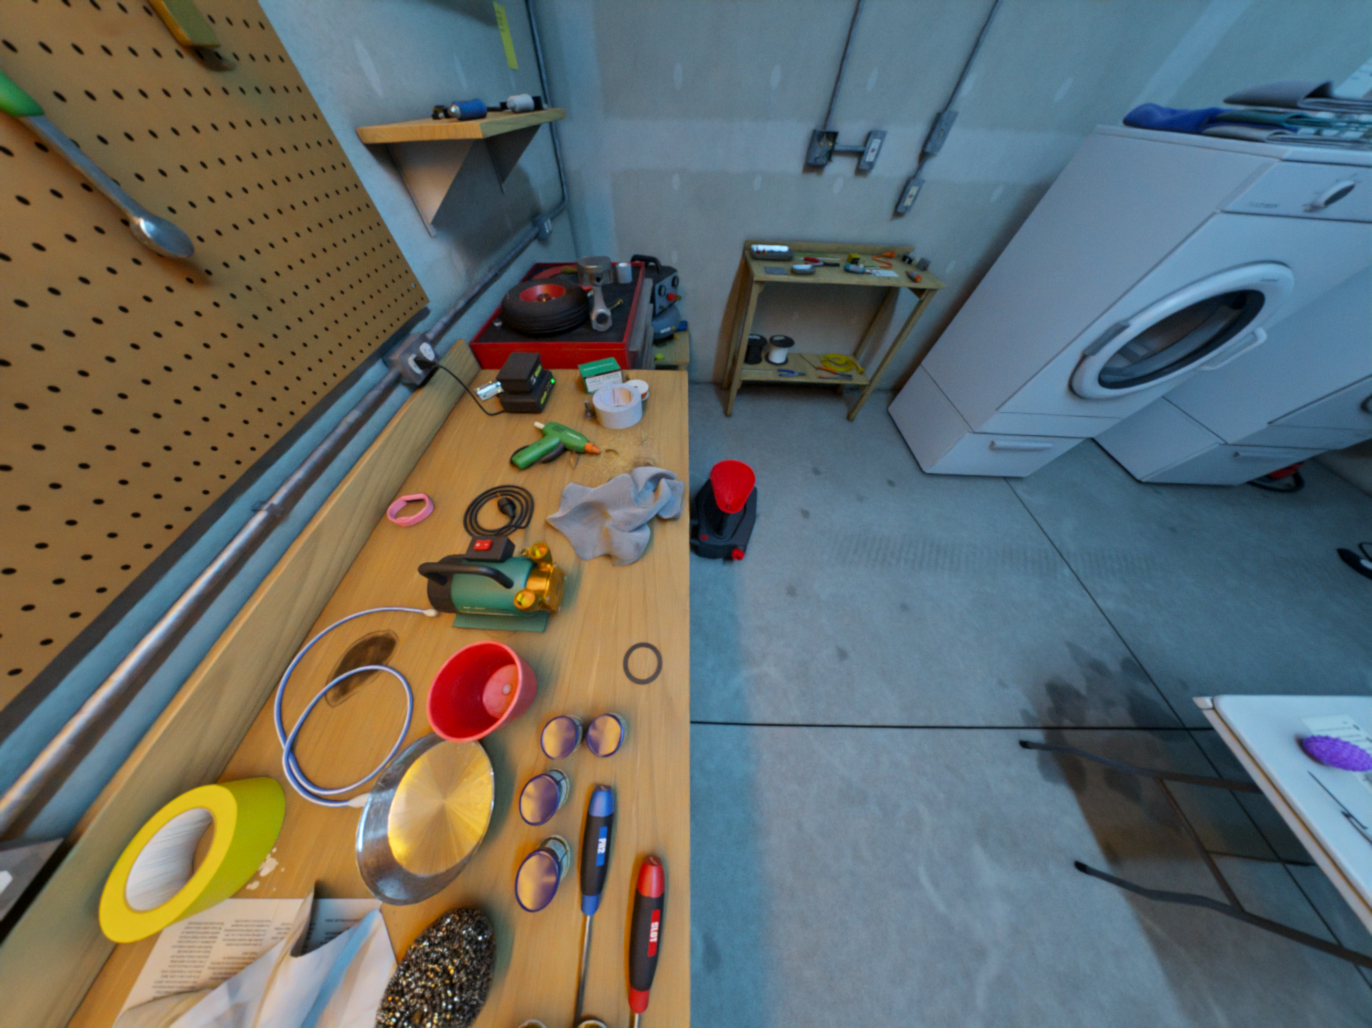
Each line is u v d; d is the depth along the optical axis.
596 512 0.548
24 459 0.230
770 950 0.818
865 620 1.341
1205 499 1.724
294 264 0.408
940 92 1.131
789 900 0.873
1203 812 0.959
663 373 0.830
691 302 1.852
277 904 0.294
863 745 1.087
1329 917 0.820
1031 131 1.195
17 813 0.230
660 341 1.724
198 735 0.333
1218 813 0.957
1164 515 1.657
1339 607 1.349
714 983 0.786
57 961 0.244
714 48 1.076
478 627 0.445
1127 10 0.952
